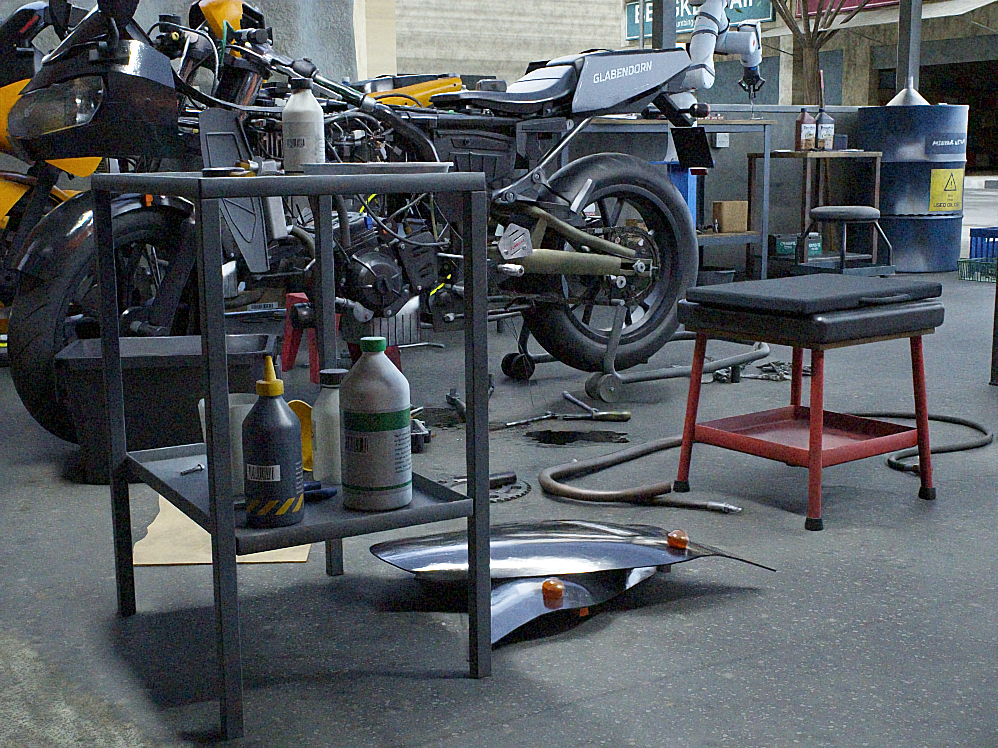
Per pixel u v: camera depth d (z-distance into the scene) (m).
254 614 1.859
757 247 6.972
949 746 1.427
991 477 2.588
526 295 3.382
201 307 1.383
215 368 1.387
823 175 7.144
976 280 6.388
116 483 1.825
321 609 1.877
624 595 1.923
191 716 1.523
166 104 2.684
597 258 3.446
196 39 2.951
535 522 2.043
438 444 2.931
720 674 1.629
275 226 2.933
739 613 1.843
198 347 2.799
